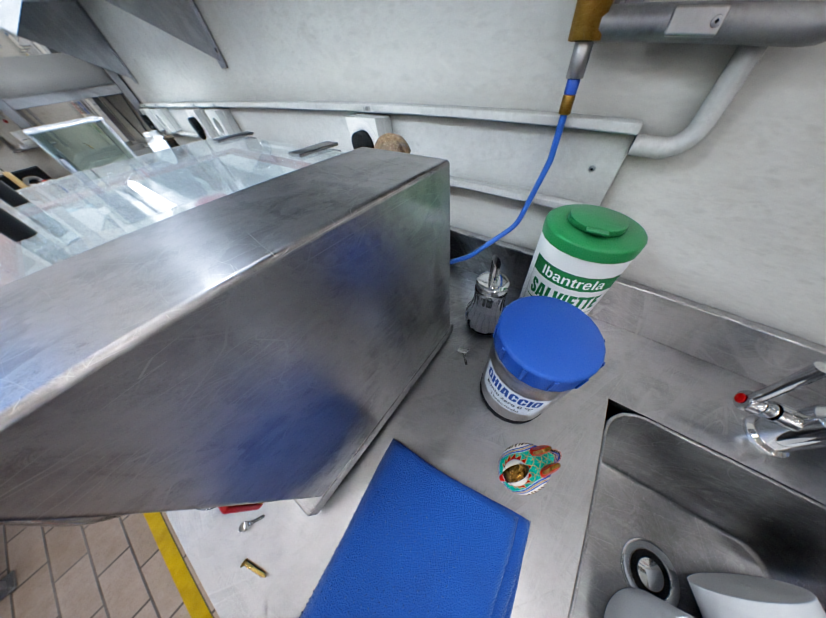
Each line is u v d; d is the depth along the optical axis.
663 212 0.260
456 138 0.324
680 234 0.264
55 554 0.811
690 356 0.342
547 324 0.197
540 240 0.270
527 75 0.244
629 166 0.249
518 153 0.294
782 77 0.157
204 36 0.443
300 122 0.471
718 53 0.168
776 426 0.242
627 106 0.219
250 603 0.195
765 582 0.267
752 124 0.181
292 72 0.407
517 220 0.325
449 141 0.332
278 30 0.362
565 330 0.192
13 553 0.808
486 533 0.214
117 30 0.618
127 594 0.747
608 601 0.305
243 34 0.404
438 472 0.248
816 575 0.259
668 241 0.276
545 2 0.200
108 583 0.764
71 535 0.851
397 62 0.305
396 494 0.230
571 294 0.262
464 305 0.430
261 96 0.494
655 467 0.339
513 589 0.195
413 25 0.266
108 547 0.830
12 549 0.816
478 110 0.271
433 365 0.350
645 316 0.342
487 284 0.307
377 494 0.228
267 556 0.216
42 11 0.589
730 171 0.208
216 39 0.446
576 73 0.198
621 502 0.378
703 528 0.348
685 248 0.270
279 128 0.521
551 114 0.239
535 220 0.355
